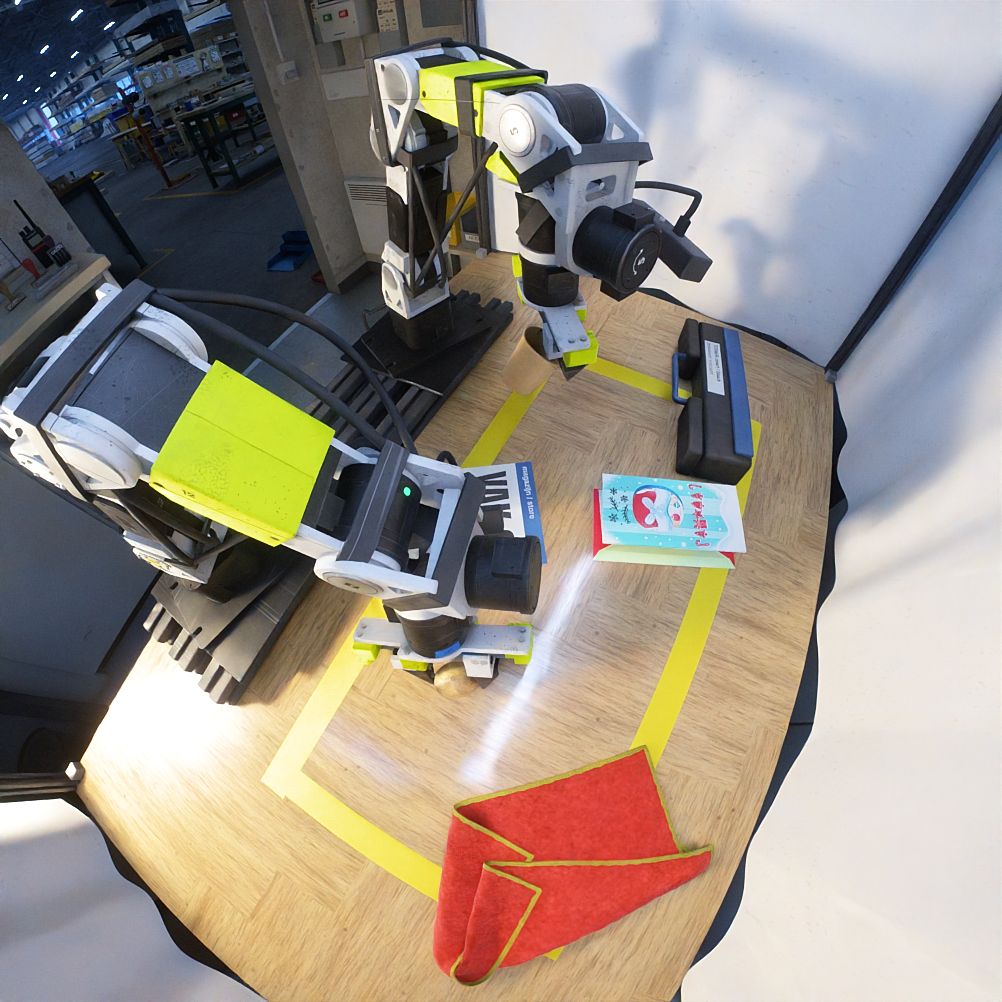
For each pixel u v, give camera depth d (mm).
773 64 330
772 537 501
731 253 593
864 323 529
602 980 272
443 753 398
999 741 157
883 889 165
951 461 294
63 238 734
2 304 641
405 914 312
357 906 314
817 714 386
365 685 433
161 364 154
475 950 282
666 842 337
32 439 116
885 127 319
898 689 276
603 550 500
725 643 441
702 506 488
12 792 256
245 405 182
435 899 321
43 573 766
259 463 183
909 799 200
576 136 218
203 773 374
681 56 378
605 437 582
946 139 276
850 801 255
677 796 365
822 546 491
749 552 493
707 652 437
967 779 165
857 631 362
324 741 401
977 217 280
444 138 315
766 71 343
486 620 467
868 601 357
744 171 473
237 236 2538
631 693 422
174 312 157
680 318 713
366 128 1303
